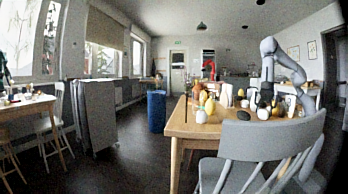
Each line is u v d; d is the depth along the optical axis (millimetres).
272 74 345
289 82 1326
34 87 888
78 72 1774
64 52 1430
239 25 3377
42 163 605
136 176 919
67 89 1523
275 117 352
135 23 3894
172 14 3298
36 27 889
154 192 744
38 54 1002
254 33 3696
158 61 5567
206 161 561
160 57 5510
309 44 1228
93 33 2049
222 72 4696
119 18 2830
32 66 911
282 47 2716
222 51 4655
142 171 998
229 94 602
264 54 401
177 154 426
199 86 889
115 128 1352
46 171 551
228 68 4602
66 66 1494
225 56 4623
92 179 751
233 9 2512
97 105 1135
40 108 561
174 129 405
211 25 3844
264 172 647
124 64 3414
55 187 461
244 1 2018
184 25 4098
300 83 283
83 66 1894
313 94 713
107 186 728
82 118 1129
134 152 1317
